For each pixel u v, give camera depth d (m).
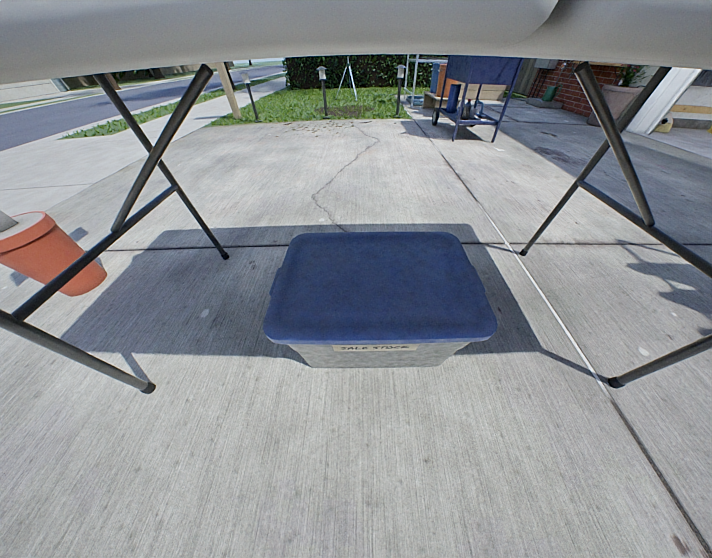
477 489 0.470
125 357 0.693
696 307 0.787
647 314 0.772
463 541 0.415
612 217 1.238
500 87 4.108
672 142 2.434
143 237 1.163
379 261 0.586
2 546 0.399
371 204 1.333
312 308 0.488
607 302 0.815
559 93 3.808
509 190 1.464
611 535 0.407
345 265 0.578
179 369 0.668
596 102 0.330
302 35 0.053
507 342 0.716
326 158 1.899
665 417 0.544
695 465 0.472
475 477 0.485
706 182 1.619
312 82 5.662
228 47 0.056
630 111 0.542
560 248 1.042
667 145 2.336
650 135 2.638
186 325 0.778
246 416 0.581
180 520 0.438
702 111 2.835
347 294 0.513
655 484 0.455
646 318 0.760
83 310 0.827
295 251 0.616
